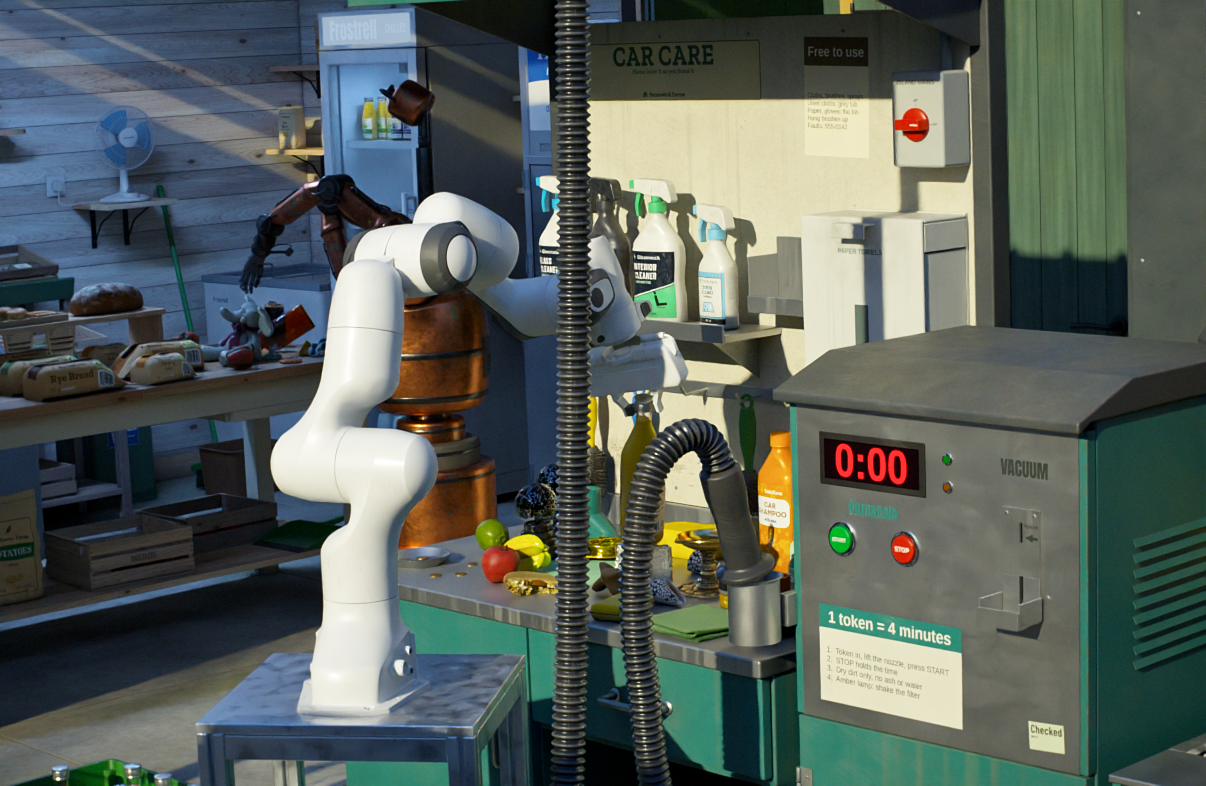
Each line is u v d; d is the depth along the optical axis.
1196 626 3.504
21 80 9.787
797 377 3.659
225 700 3.528
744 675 3.757
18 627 7.816
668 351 3.993
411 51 9.185
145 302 10.287
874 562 3.578
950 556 3.473
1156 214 4.039
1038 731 3.396
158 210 10.297
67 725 6.657
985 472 3.409
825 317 4.177
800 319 4.394
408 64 9.208
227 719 3.428
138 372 7.453
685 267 4.586
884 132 4.198
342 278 3.531
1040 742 3.395
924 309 4.023
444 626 4.294
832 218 4.137
